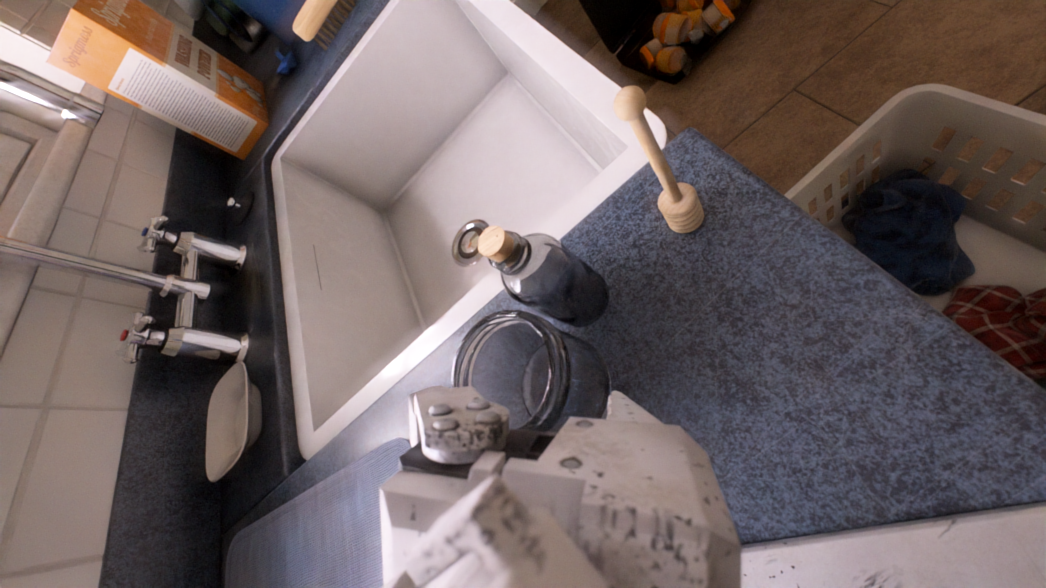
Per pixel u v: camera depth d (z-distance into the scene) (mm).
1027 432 138
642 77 1415
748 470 179
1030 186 693
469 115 781
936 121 745
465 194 722
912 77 955
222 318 576
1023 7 876
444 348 310
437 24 643
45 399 383
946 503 144
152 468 404
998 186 735
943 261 794
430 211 767
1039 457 135
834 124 1021
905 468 152
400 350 591
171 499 400
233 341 494
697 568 56
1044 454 135
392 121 729
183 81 637
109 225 544
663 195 214
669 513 59
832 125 1023
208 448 437
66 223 502
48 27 695
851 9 1080
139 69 604
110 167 605
